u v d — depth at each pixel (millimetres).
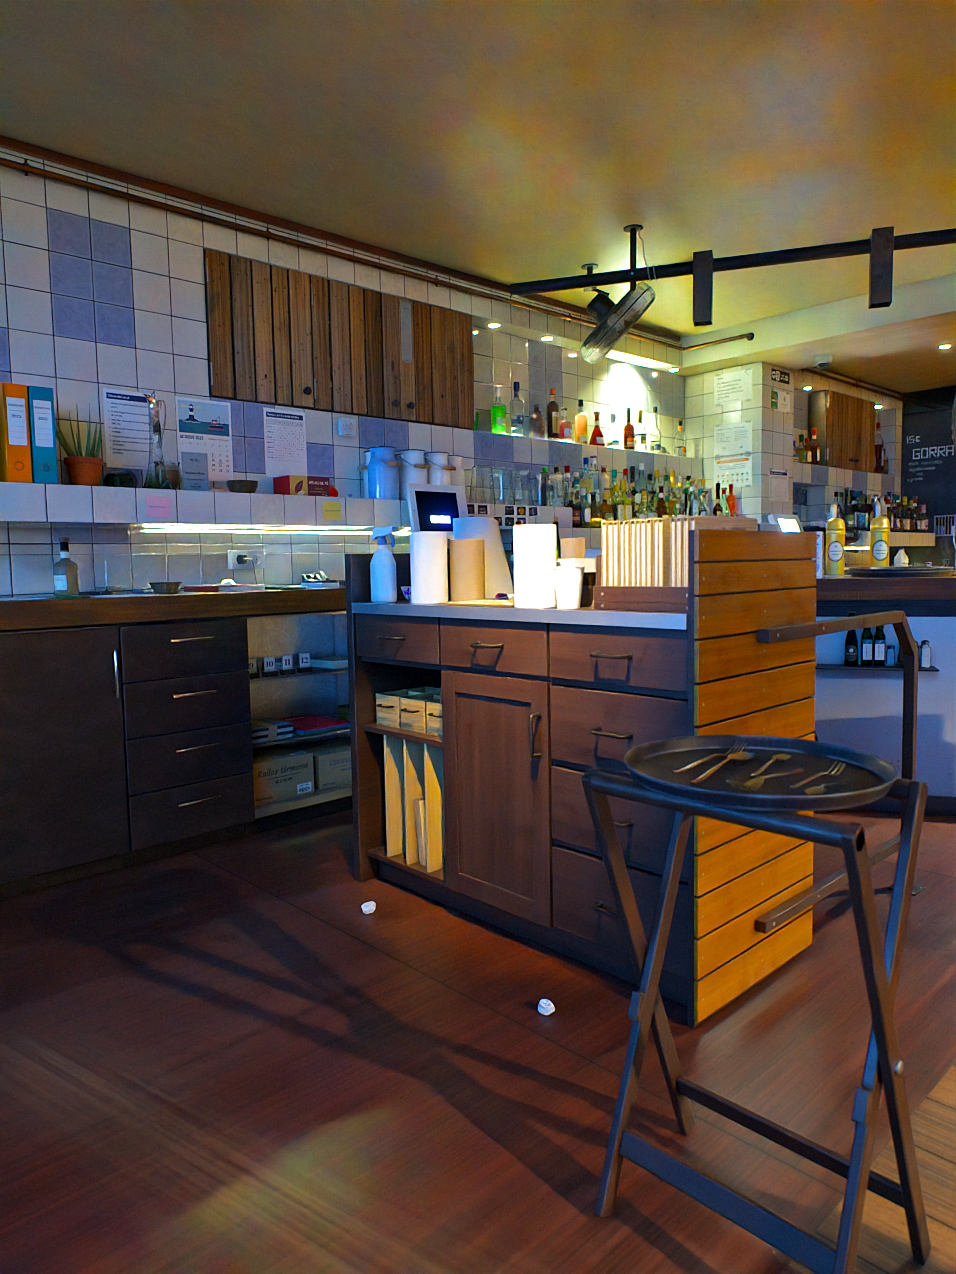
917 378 7101
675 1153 1576
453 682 2537
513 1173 1533
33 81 2625
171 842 3263
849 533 6466
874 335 5091
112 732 3003
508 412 4929
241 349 3597
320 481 3654
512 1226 1411
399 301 4153
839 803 1140
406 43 2470
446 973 2284
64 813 2904
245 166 3210
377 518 3764
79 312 3158
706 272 3755
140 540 3501
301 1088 1794
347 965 2341
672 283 4675
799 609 2233
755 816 1161
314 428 3870
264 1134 1651
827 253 3607
